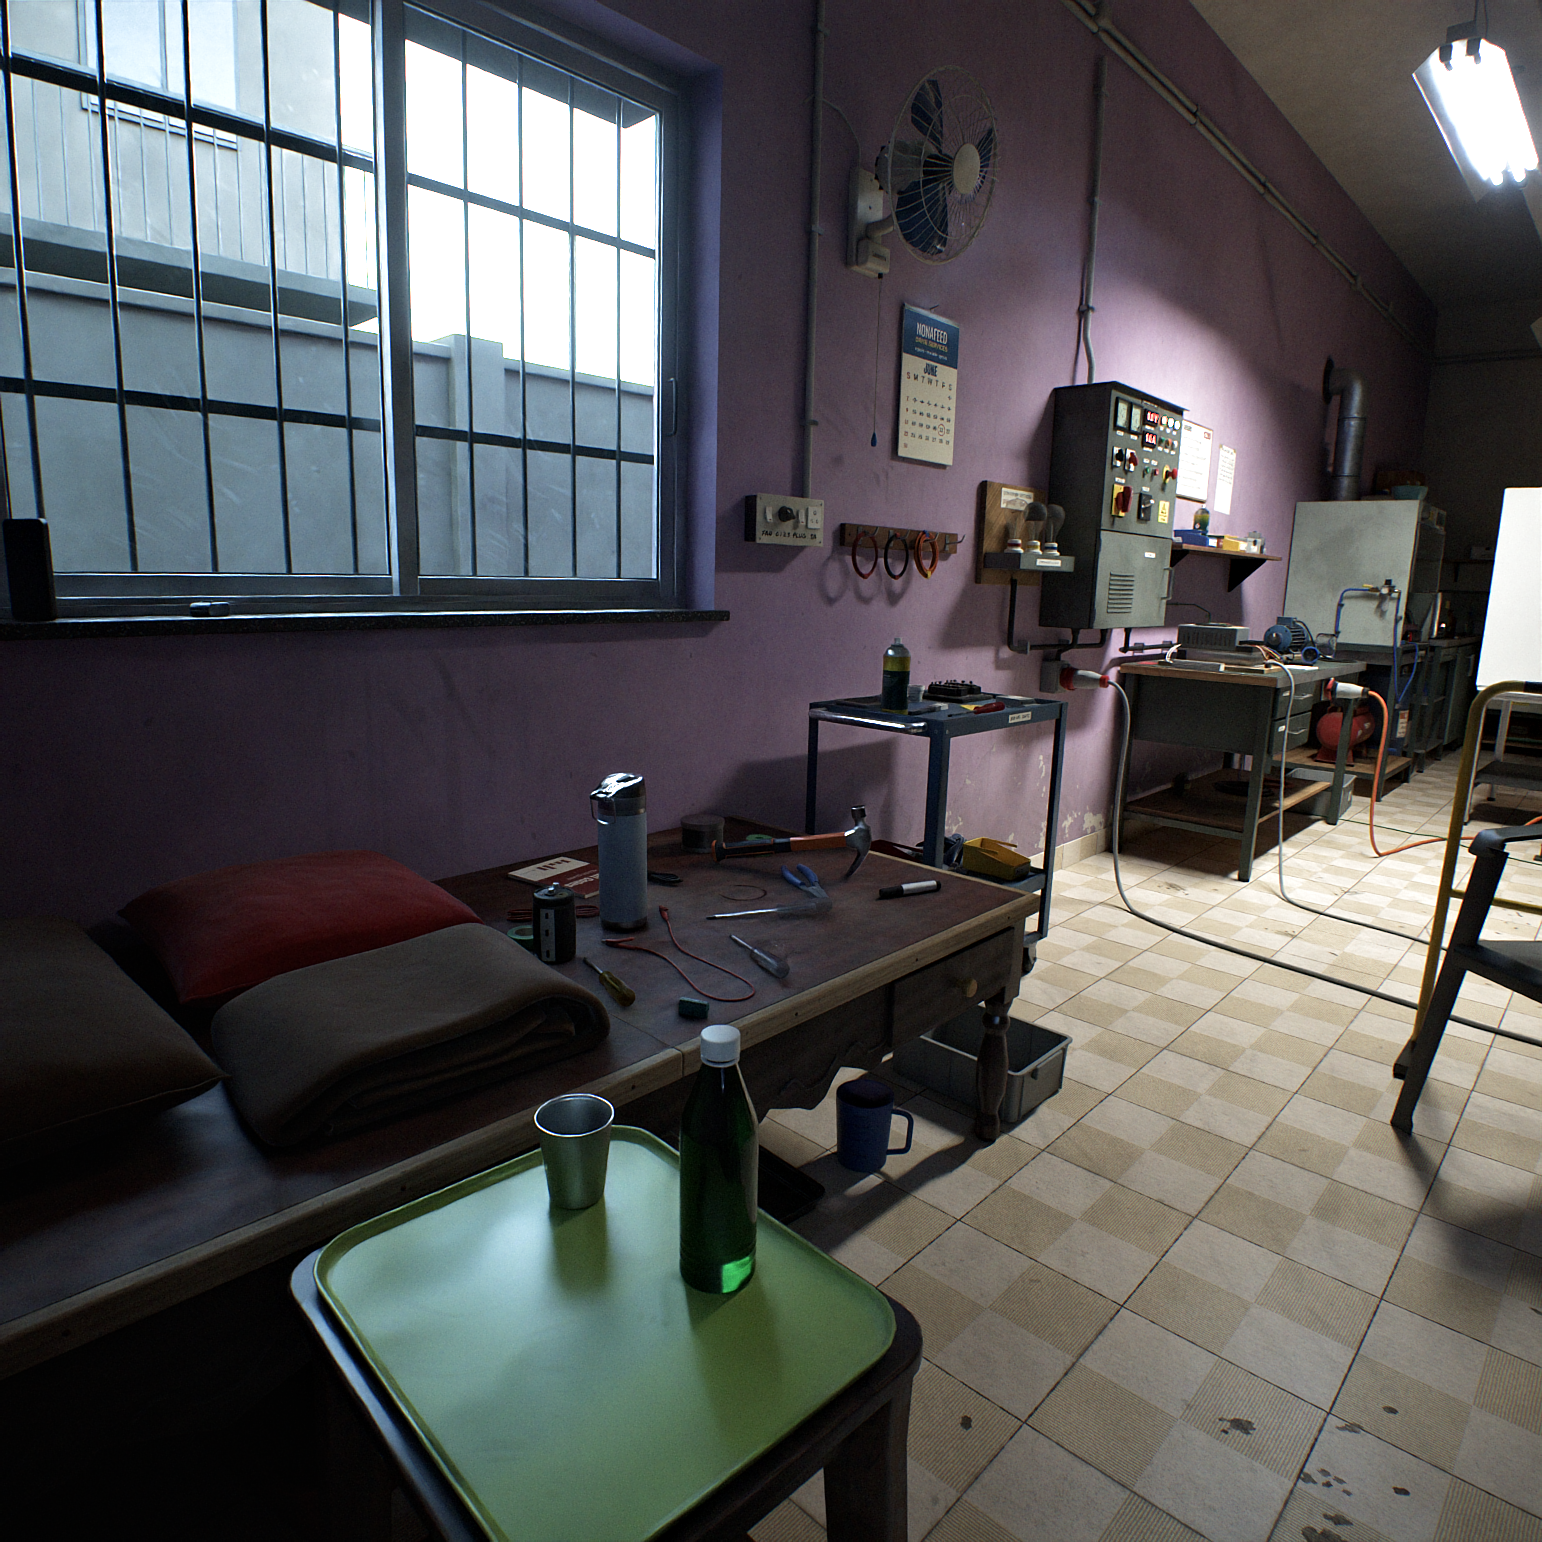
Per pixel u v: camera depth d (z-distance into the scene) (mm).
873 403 2570
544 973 1176
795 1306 778
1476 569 7345
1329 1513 1131
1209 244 3976
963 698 2644
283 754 1614
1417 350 6939
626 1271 813
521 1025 1129
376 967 1230
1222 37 3773
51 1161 930
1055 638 3504
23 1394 741
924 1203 1736
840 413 2483
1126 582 3396
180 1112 1029
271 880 1385
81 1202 871
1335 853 4139
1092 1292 1515
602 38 1928
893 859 2064
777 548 2394
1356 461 5359
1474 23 2762
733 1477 617
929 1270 1562
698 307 2181
